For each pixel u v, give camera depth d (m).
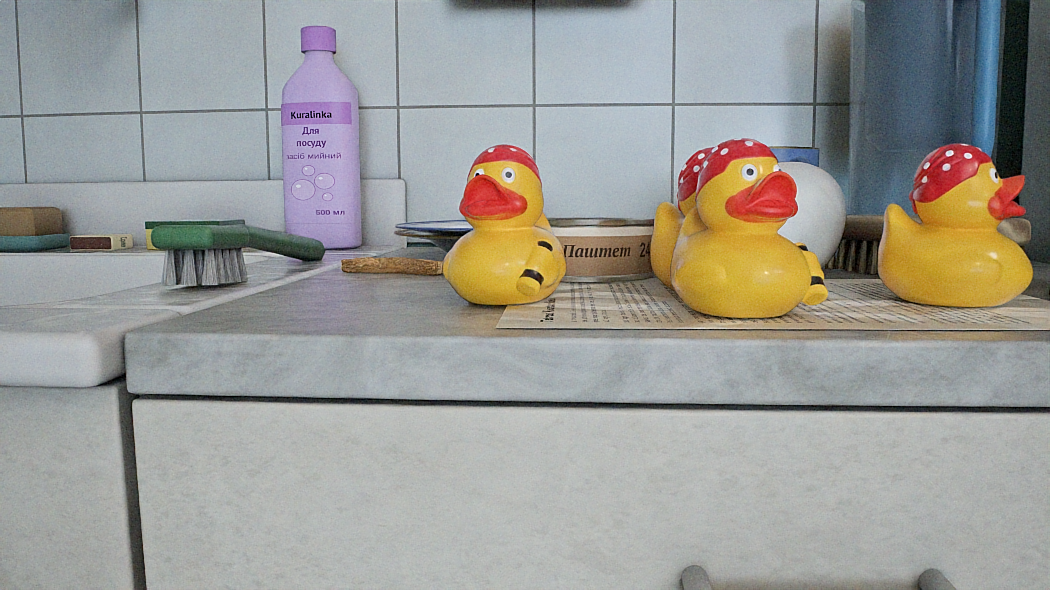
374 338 0.346
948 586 0.324
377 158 0.913
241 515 0.360
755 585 0.347
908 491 0.337
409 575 0.358
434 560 0.356
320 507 0.357
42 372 0.338
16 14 0.923
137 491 0.375
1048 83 0.745
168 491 0.362
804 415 0.336
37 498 0.367
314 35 0.821
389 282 0.550
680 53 0.875
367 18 0.894
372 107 0.907
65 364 0.336
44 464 0.365
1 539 0.371
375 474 0.353
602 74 0.884
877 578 0.343
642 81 0.881
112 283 0.806
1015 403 0.329
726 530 0.345
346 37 0.899
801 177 0.532
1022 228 0.514
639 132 0.889
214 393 0.355
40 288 0.812
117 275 0.805
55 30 0.922
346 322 0.381
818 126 0.874
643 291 0.490
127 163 0.936
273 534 0.360
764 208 0.363
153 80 0.921
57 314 0.394
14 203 0.942
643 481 0.345
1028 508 0.334
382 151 0.912
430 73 0.897
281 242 0.624
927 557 0.340
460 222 0.842
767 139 0.879
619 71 0.882
